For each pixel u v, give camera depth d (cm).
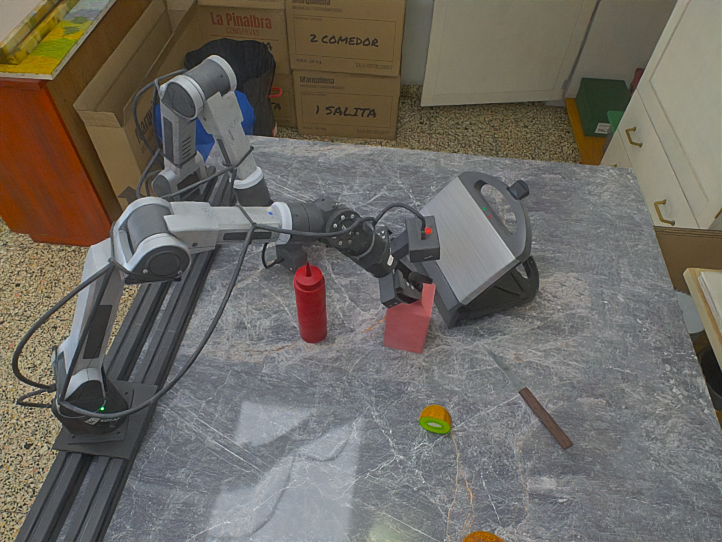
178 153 94.8
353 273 113.1
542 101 285.0
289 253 106.3
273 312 106.4
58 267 210.9
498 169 135.8
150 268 61.9
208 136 207.7
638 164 186.7
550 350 101.3
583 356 100.5
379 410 93.1
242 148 87.0
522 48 255.6
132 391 89.5
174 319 100.2
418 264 111.7
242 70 226.8
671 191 163.8
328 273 113.0
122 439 84.4
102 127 167.9
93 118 164.5
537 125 275.6
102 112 161.7
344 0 215.3
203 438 89.5
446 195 105.0
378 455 87.9
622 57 259.6
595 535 80.5
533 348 101.5
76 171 184.3
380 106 252.4
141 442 88.8
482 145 264.3
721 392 168.3
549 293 110.1
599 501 83.7
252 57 222.7
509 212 125.6
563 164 137.3
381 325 104.6
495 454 88.3
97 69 186.9
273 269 113.6
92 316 63.3
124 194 190.1
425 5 253.7
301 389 95.5
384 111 254.3
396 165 136.4
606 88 261.4
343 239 75.2
